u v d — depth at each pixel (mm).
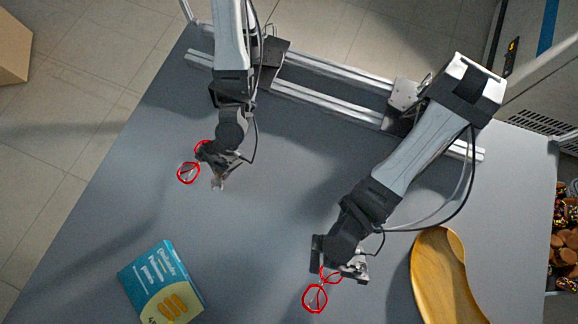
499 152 838
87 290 721
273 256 747
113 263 741
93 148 1616
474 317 695
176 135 851
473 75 434
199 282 727
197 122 865
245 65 534
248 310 708
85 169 1578
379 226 528
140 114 872
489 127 863
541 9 1293
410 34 1867
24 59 1754
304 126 862
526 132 858
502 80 431
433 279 723
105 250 750
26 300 713
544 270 739
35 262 1429
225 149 612
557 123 1376
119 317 702
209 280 729
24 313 704
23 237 1466
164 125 861
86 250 750
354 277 564
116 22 1889
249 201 791
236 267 739
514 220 778
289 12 1919
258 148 840
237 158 642
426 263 735
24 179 1560
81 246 753
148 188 802
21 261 1430
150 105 882
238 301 714
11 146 1618
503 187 806
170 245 739
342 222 514
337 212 783
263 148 840
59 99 1711
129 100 1711
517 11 1518
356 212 500
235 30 503
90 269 736
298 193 799
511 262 745
